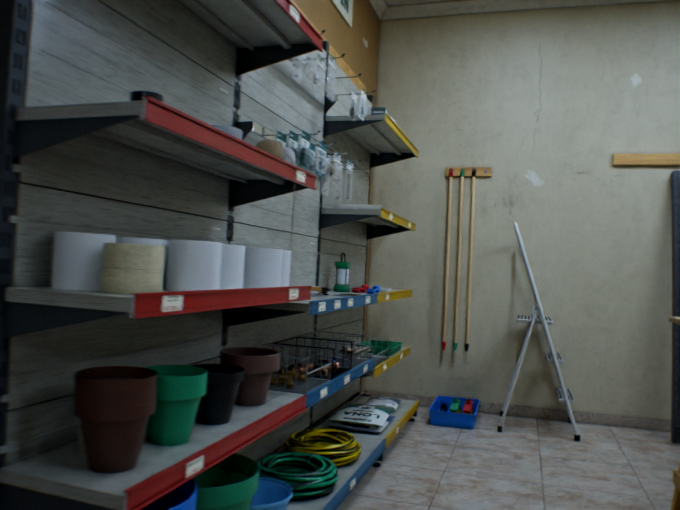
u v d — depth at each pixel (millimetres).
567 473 2698
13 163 1138
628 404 3586
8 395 1126
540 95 3808
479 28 3940
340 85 3061
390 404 3298
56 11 1205
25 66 1140
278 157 1695
